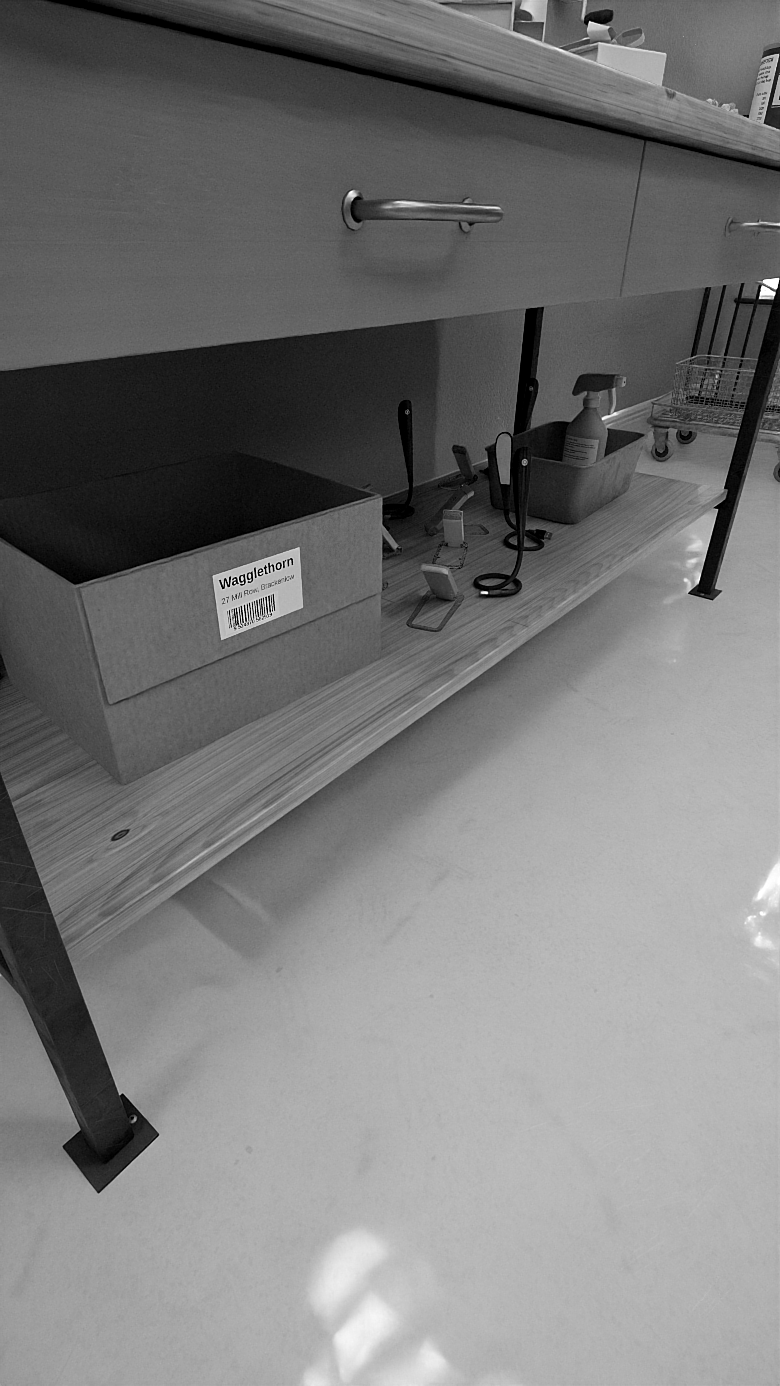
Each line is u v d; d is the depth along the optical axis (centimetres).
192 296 38.9
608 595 158.3
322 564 72.6
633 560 116.2
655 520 129.5
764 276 110.9
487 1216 57.7
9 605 69.4
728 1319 52.3
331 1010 73.0
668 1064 68.4
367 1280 54.1
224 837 60.6
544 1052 69.3
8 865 42.5
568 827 95.8
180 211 36.7
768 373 133.4
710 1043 70.2
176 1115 64.1
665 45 205.4
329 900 85.0
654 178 73.5
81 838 60.3
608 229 70.0
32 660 71.2
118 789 65.7
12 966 47.4
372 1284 53.9
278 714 76.2
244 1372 49.7
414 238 50.2
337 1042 70.1
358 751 71.9
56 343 34.3
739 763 107.8
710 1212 58.0
